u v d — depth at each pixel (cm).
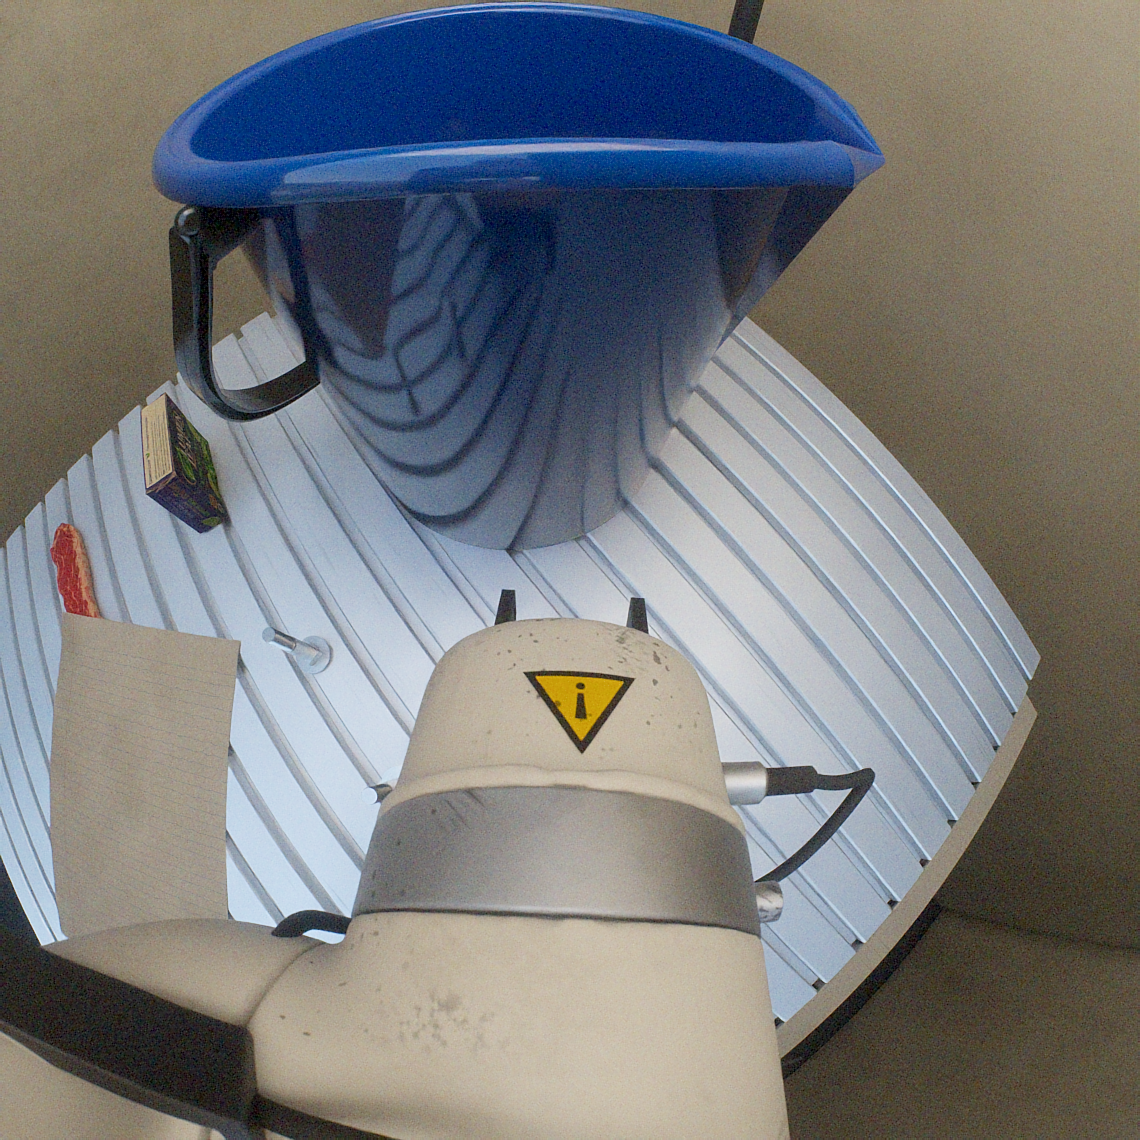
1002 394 32.5
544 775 7.0
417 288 11.5
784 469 36.7
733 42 14.5
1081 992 32.9
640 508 34.4
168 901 22.1
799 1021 22.4
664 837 6.4
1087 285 19.1
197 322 11.0
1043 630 40.2
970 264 27.6
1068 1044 24.6
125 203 31.5
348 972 5.1
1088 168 12.6
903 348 39.2
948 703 30.7
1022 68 11.0
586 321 13.4
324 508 33.0
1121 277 15.8
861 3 16.0
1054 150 14.1
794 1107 65.0
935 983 73.4
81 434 48.3
